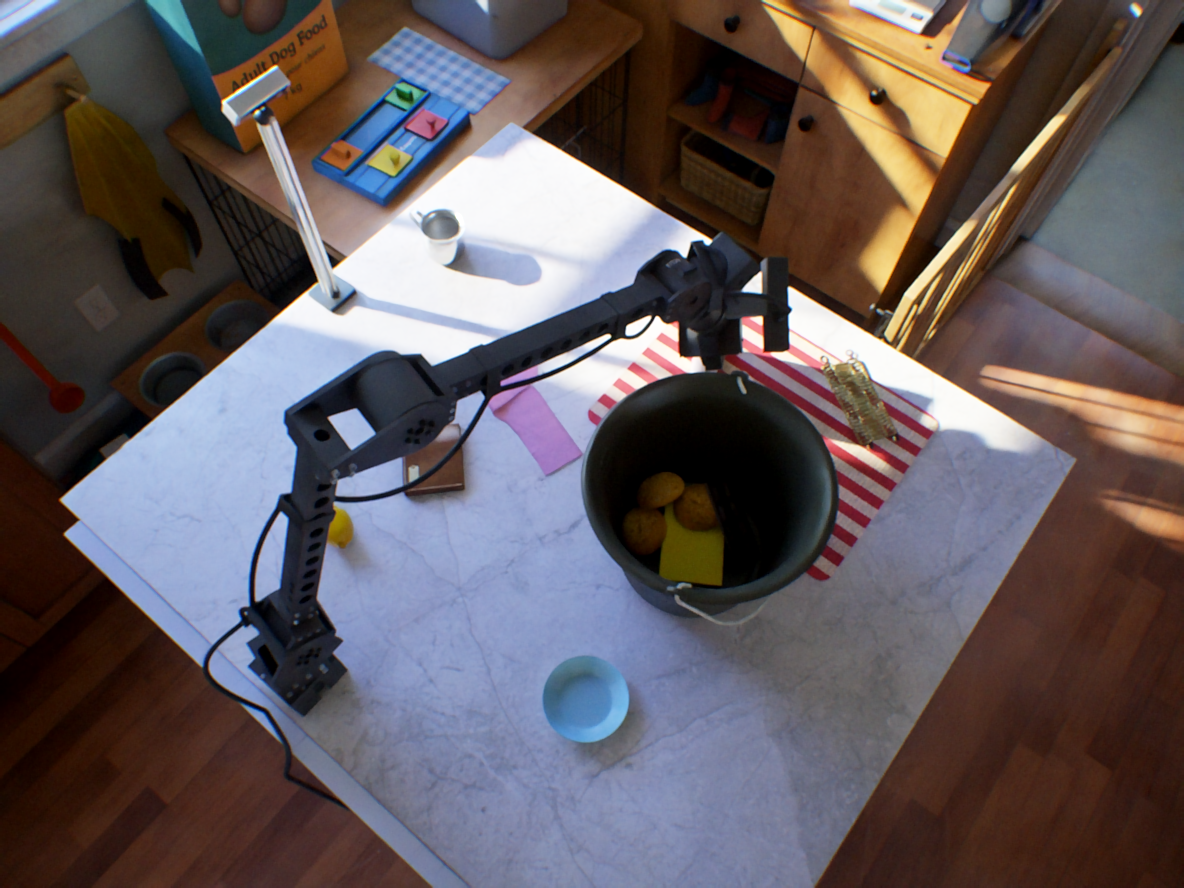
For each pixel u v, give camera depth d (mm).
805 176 2177
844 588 1301
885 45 1774
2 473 1581
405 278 1562
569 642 1260
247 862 1830
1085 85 1810
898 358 1492
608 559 1319
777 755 1190
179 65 1743
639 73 2311
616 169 2654
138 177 1901
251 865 1828
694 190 2585
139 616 2073
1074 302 2521
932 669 1246
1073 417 2347
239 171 1858
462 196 1653
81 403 2049
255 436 1411
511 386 960
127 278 2076
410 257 1584
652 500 1276
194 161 2043
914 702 1225
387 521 1345
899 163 1974
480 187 1664
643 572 1062
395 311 1528
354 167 1822
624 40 2064
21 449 1932
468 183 1668
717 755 1190
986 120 2038
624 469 1248
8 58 1574
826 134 2045
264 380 1461
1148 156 2800
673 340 1501
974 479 1387
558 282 1561
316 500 893
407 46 2042
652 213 1637
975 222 1634
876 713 1217
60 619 1930
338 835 1856
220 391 1450
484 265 1577
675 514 1302
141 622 2066
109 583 2110
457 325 1516
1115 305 2517
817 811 1158
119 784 1899
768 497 1281
